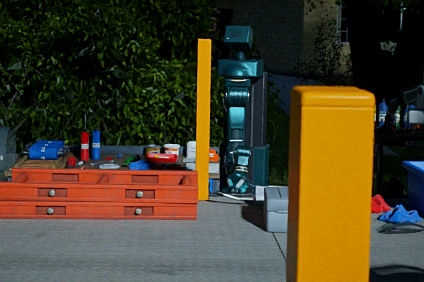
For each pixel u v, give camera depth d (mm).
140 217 2535
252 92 3677
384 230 2403
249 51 7320
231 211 2674
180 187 2527
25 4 7009
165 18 7051
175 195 2531
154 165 4816
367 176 503
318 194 503
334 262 507
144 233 2368
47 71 7060
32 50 7232
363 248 507
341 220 505
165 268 2028
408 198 2797
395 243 2307
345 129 501
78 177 2786
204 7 7053
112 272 1987
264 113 3697
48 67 7170
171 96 7199
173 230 2409
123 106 6766
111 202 2528
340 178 503
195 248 2217
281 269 2037
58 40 7243
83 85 7240
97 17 6499
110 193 2529
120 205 2529
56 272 1979
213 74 6725
